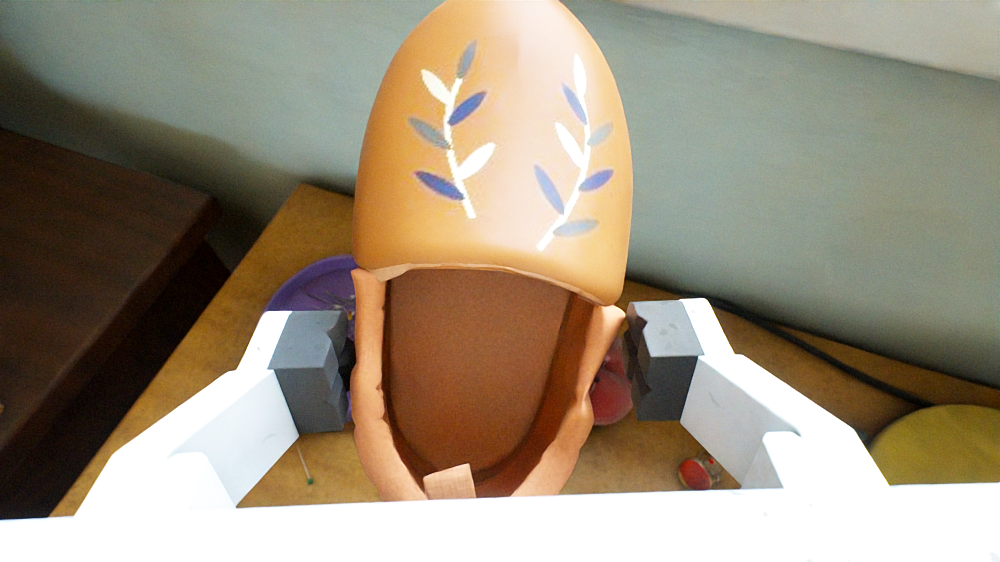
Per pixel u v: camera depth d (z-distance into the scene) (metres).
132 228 0.437
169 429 0.084
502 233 0.098
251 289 0.432
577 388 0.111
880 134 0.285
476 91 0.108
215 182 0.571
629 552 0.061
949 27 0.197
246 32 0.382
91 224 0.438
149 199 0.452
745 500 0.067
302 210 0.473
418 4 0.316
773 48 0.268
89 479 0.358
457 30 0.114
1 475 0.356
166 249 0.428
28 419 0.362
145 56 0.442
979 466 0.333
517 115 0.108
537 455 0.134
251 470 0.097
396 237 0.102
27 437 0.365
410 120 0.110
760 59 0.275
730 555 0.061
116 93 0.500
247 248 0.679
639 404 0.106
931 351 0.404
